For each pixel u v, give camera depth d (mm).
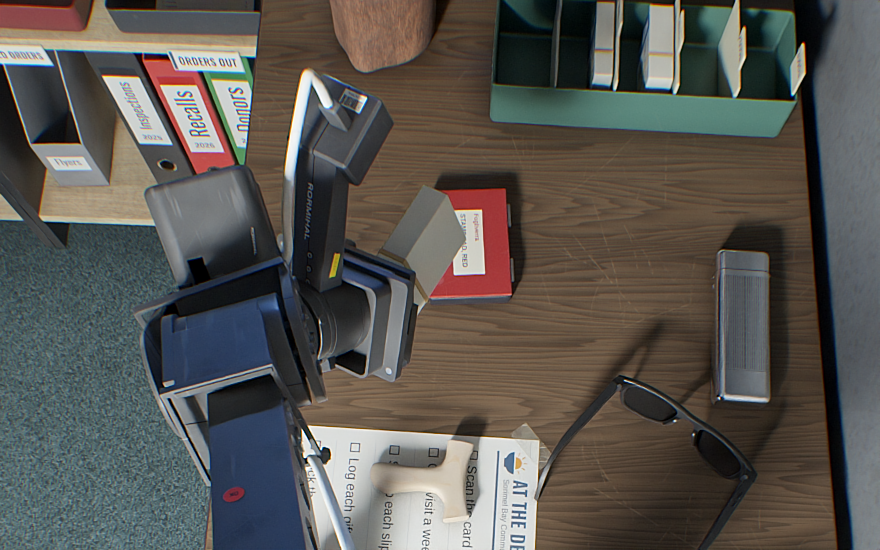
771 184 817
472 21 860
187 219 412
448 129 828
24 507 1495
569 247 797
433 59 848
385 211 804
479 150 822
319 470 369
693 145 827
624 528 728
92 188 1537
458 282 768
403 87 839
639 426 752
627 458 744
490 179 814
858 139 766
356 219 801
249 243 421
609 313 780
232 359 349
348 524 725
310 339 412
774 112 795
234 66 1179
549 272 790
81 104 1428
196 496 1505
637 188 814
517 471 739
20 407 1543
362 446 743
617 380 715
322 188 451
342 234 479
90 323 1587
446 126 829
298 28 855
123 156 1555
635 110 802
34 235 1632
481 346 770
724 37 829
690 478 740
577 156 822
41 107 1469
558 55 847
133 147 1560
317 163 444
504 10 824
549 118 820
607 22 792
